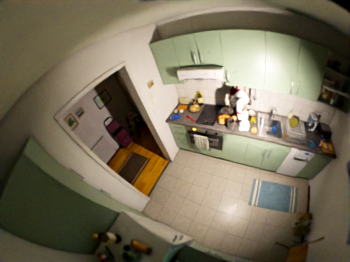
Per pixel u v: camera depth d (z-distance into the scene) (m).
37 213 0.364
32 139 0.584
